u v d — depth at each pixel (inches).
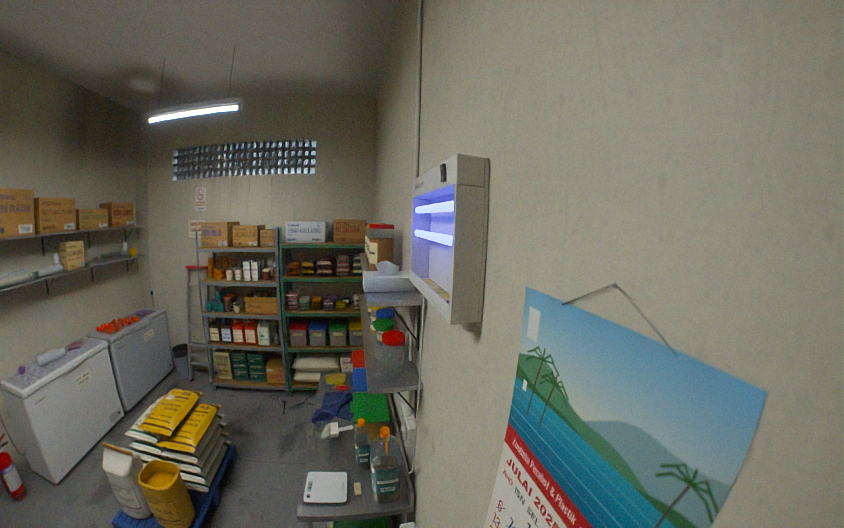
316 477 41.31
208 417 61.32
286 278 109.51
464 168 17.29
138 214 98.89
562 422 10.09
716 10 2.77
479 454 18.20
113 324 75.28
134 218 97.29
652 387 5.88
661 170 5.75
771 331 2.35
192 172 107.25
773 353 2.23
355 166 128.06
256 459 75.67
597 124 8.33
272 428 92.75
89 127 58.17
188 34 55.61
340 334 120.25
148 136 95.30
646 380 6.15
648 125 6.02
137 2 34.57
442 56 26.85
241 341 108.30
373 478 37.78
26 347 29.58
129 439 58.88
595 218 8.88
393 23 70.23
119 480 31.94
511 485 13.44
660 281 5.96
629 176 7.08
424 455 34.32
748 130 2.76
